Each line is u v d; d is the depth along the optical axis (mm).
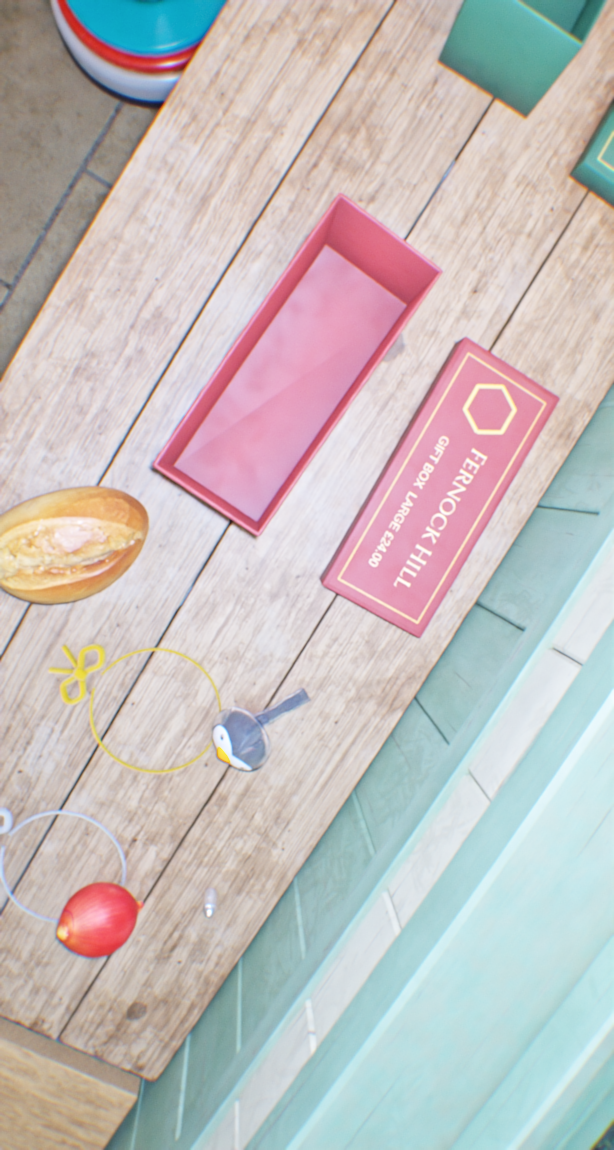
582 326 648
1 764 662
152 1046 730
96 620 649
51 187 1343
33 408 612
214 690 668
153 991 719
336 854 660
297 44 582
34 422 614
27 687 652
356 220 523
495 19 515
